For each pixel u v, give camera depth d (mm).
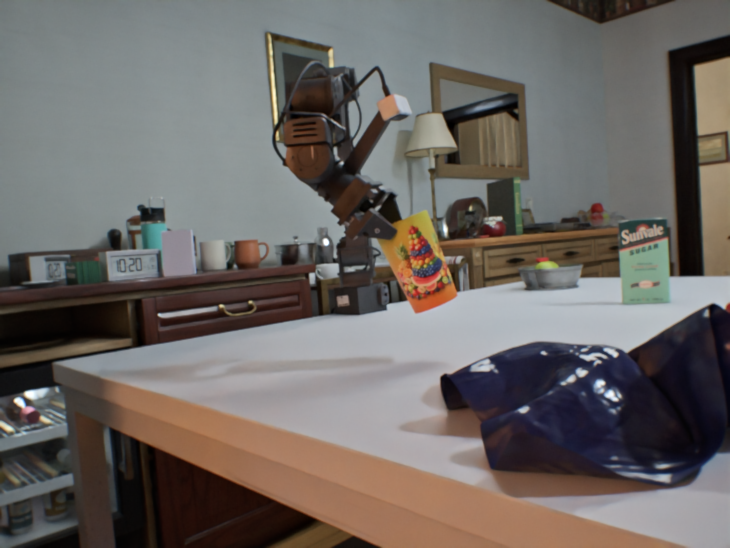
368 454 472
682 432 430
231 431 621
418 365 794
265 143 2494
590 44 4501
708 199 6425
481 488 395
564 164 4214
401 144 3067
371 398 641
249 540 1888
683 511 341
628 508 351
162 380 822
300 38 2627
